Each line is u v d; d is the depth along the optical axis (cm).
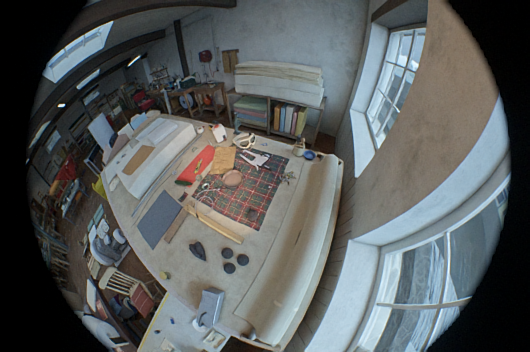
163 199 95.9
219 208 94.5
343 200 119.5
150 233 75.0
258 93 228.4
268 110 240.5
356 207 85.3
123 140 145.9
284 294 48.4
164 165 117.3
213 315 38.7
